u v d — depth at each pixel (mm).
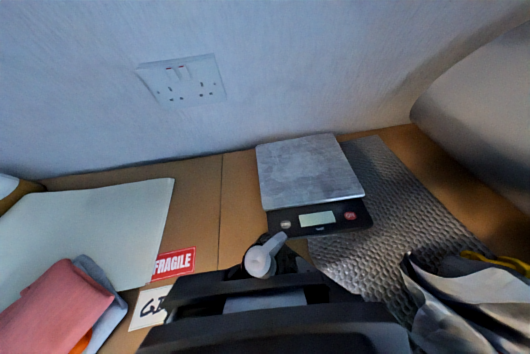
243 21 289
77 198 464
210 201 424
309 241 344
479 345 217
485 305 245
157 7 271
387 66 381
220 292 86
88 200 463
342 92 419
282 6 281
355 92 423
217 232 377
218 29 295
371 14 305
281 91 398
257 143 539
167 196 443
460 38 362
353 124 514
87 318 291
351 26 314
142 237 391
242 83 373
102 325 299
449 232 331
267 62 343
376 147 459
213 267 338
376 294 289
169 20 282
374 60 367
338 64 363
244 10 279
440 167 405
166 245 375
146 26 287
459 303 256
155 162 566
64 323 294
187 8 273
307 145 430
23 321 315
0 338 315
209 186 450
